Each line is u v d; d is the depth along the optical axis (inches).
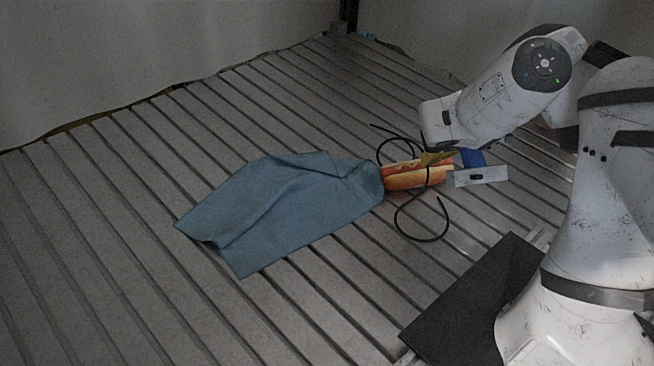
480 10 43.75
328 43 53.56
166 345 25.99
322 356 26.03
